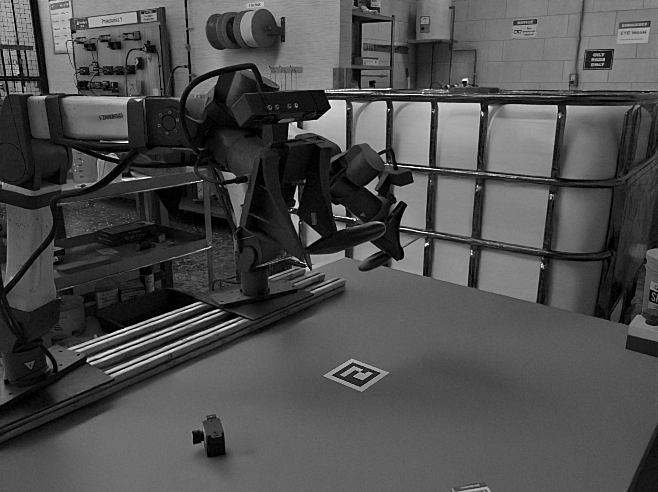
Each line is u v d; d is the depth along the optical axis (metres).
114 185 2.151
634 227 1.870
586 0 5.132
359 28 5.352
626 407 0.932
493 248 1.728
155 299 2.774
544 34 5.415
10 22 7.032
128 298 2.726
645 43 4.923
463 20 5.870
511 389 0.987
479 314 1.305
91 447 0.829
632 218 1.796
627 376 1.031
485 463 0.795
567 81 5.380
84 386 0.924
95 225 4.992
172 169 2.596
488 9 5.688
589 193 1.587
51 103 0.749
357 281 1.520
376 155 1.081
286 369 1.054
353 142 1.989
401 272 1.592
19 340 0.855
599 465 0.791
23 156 0.765
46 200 0.823
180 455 0.811
